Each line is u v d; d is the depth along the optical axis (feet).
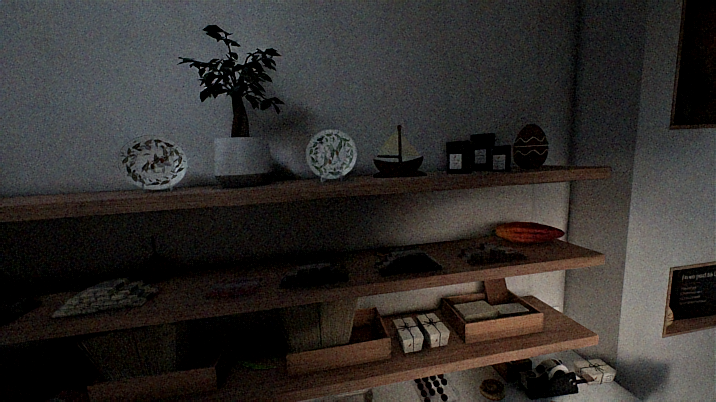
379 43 3.511
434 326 3.424
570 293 4.494
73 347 3.356
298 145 3.503
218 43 3.200
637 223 3.610
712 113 3.774
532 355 3.264
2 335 2.282
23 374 3.141
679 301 4.216
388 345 3.160
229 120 3.327
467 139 3.888
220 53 3.217
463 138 3.876
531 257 3.260
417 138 3.760
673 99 3.446
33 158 3.036
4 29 2.848
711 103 3.777
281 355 3.322
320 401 3.810
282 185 2.786
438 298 4.140
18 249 3.123
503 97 3.899
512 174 2.905
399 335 3.353
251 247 3.567
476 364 3.141
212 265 3.512
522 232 3.672
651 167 3.531
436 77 3.696
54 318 2.426
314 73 3.424
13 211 2.183
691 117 3.664
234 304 2.579
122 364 2.835
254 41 3.262
